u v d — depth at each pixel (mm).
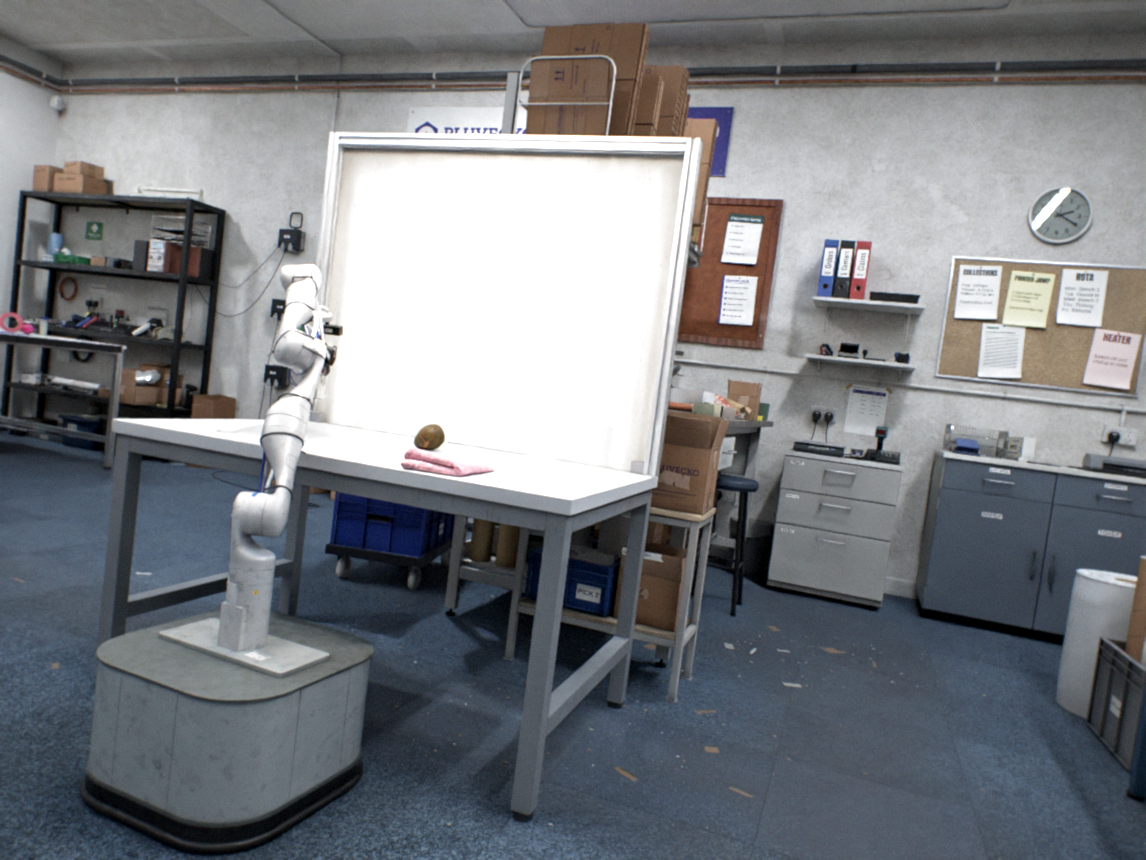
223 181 6181
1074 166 4221
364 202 2737
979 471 3924
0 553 3173
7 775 1646
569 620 2620
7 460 5235
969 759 2349
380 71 5686
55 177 6366
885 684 2936
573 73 2917
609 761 2046
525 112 5289
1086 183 4203
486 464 1948
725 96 4848
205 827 1465
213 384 6231
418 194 2664
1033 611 3846
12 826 1483
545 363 2521
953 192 4421
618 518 2912
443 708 2241
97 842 1468
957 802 2063
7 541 3354
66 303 6771
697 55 4905
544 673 1690
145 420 2136
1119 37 4147
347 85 5782
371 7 4947
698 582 2705
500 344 2570
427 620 3008
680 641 2491
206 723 1458
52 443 6211
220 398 6140
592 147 2412
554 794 1847
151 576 3121
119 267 6177
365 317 2744
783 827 1828
